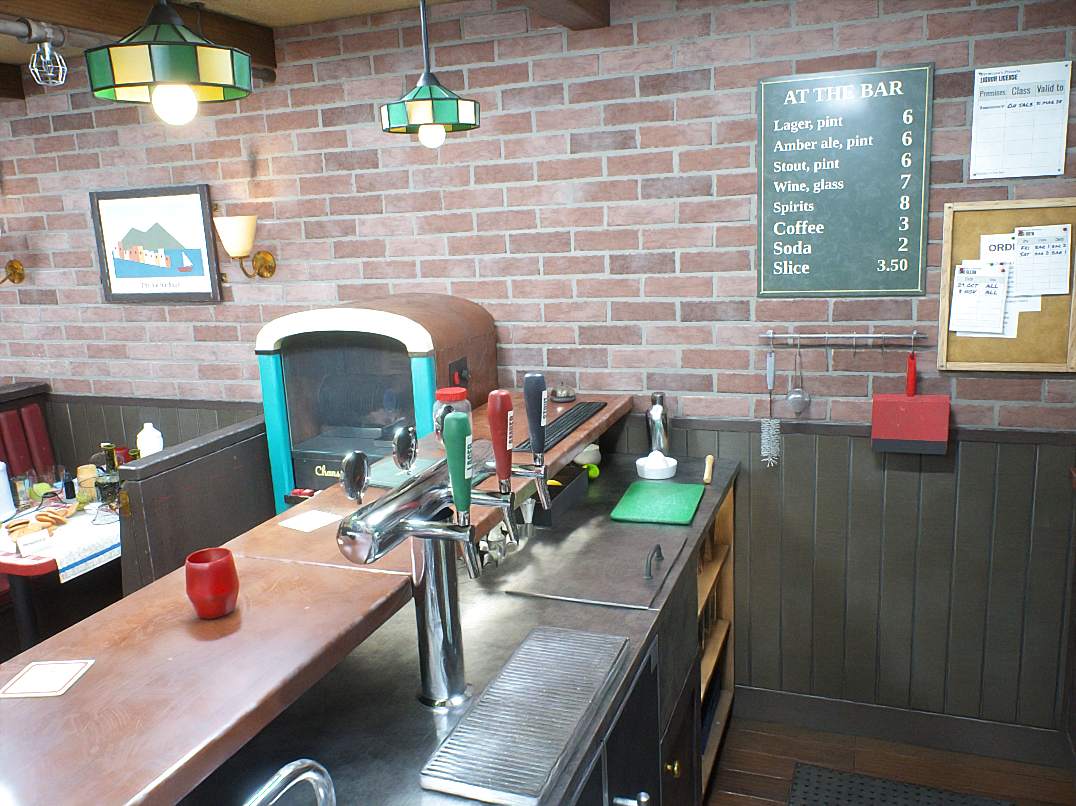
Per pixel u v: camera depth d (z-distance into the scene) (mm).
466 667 1605
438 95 1931
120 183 3432
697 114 2615
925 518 2628
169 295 3427
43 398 3812
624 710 1545
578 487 2484
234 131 3199
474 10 2790
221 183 3267
